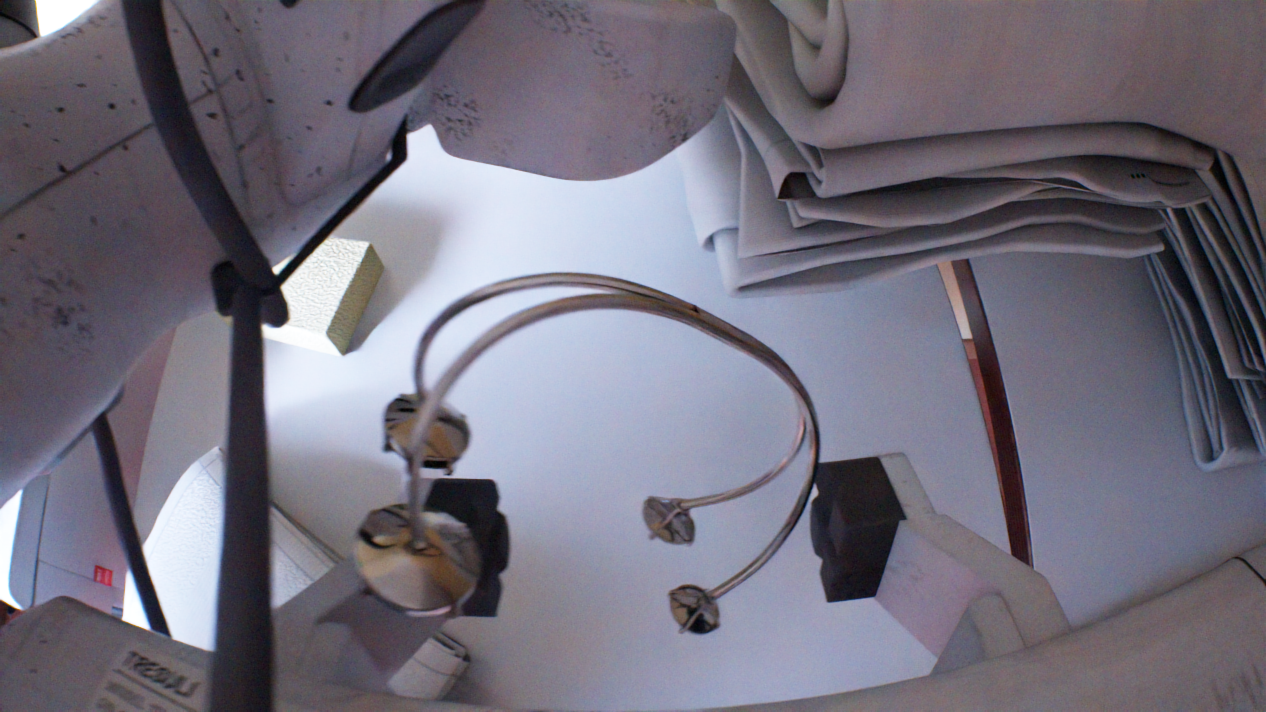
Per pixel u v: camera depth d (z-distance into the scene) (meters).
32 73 0.055
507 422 0.418
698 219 0.312
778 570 0.359
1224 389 0.352
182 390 0.440
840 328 0.443
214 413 0.428
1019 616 0.055
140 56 0.055
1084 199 0.249
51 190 0.059
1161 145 0.211
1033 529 0.353
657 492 0.389
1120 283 0.454
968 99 0.148
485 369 0.439
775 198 0.266
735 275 0.289
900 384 0.418
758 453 0.399
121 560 0.386
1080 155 0.232
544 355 0.443
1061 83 0.135
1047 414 0.396
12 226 0.052
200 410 0.430
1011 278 0.460
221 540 0.050
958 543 0.069
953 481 0.378
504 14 0.133
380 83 0.102
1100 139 0.203
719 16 0.156
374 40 0.088
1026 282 0.458
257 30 0.088
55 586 0.290
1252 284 0.260
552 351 0.444
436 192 0.531
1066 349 0.423
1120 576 0.322
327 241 0.463
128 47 0.070
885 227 0.232
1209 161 0.226
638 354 0.440
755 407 0.415
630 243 0.490
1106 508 0.351
